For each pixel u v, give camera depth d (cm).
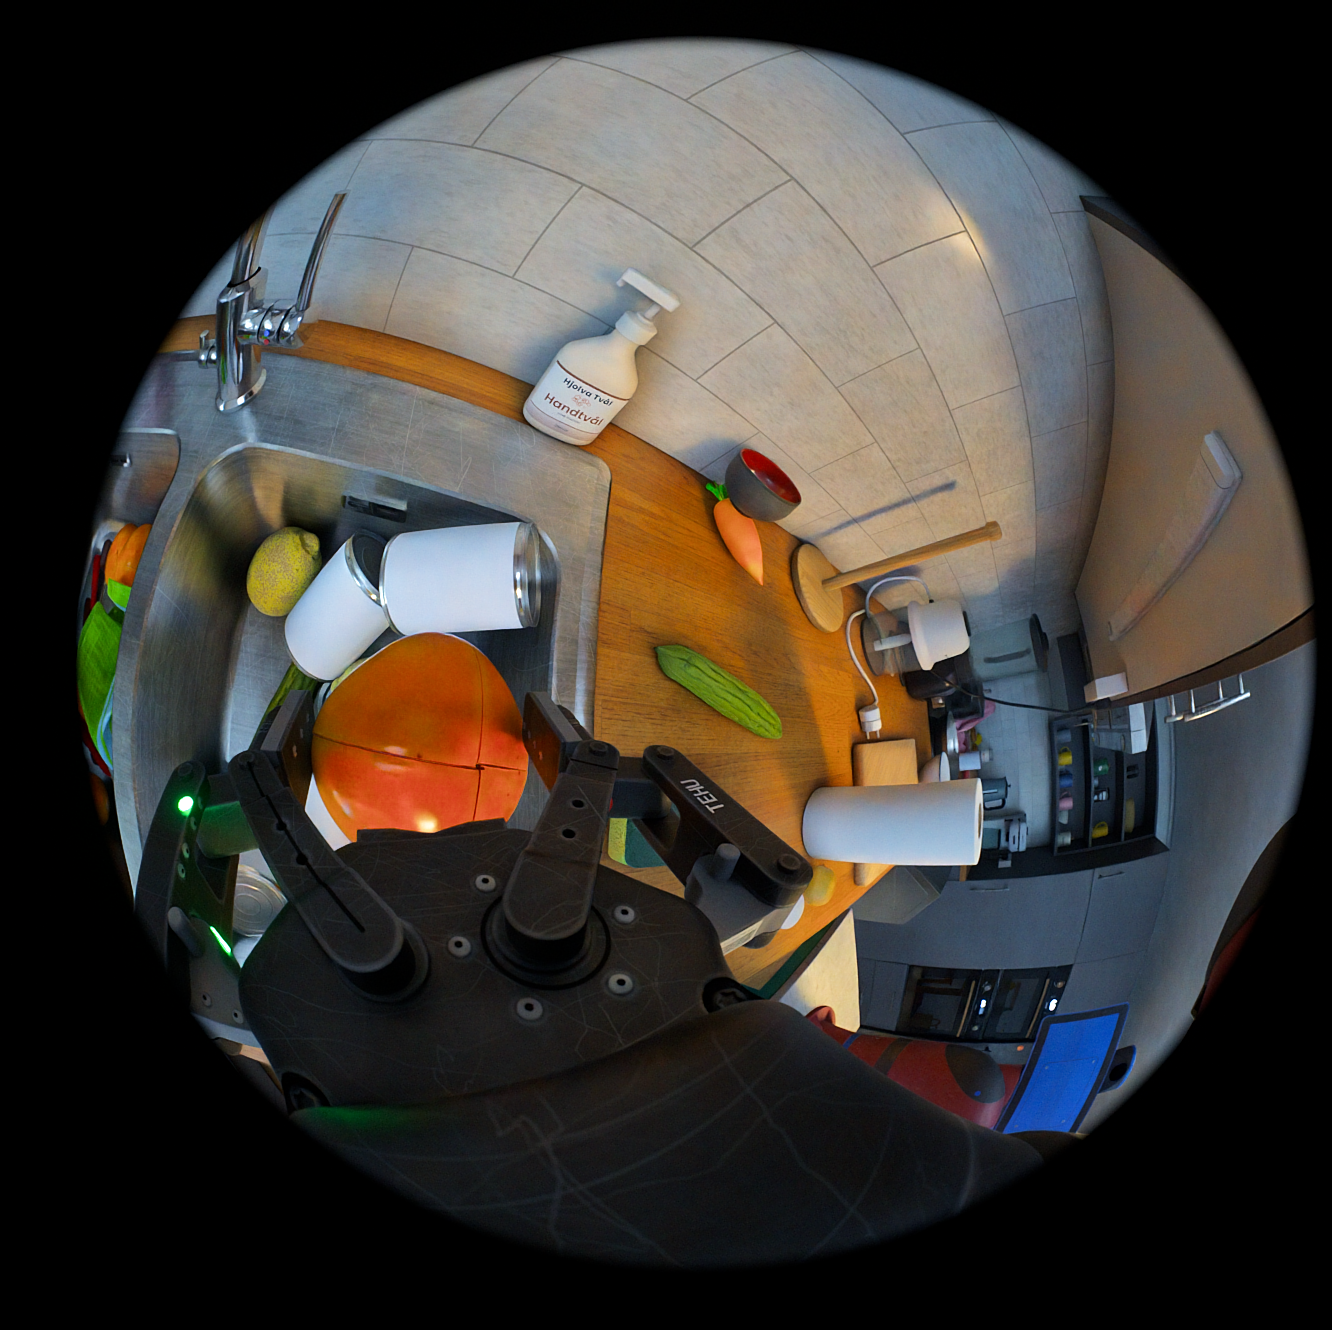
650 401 33.1
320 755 6.6
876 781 59.3
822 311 22.1
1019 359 20.4
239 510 13.2
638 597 34.0
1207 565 10.9
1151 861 68.0
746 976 32.8
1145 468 18.0
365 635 22.5
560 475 29.9
